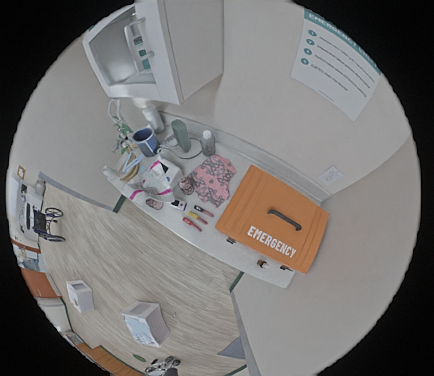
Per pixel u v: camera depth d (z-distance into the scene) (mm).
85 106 512
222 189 578
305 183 541
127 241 1367
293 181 587
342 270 230
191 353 866
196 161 633
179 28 92
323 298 229
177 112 610
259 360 176
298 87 234
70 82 226
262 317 440
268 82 275
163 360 736
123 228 1412
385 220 124
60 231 1364
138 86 236
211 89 397
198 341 965
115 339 780
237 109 435
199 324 1067
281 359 120
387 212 122
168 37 100
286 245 402
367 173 255
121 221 1437
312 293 294
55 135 371
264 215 434
